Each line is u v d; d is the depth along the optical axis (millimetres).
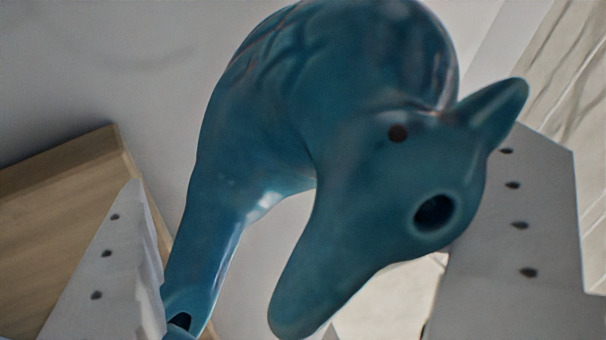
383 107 76
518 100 69
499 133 71
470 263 74
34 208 197
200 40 181
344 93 81
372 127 74
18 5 159
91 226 210
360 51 81
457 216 73
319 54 84
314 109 84
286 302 87
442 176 70
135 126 201
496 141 72
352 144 76
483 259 74
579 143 1586
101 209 204
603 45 1314
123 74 184
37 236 208
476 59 234
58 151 195
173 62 185
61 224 206
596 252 2140
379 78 80
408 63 81
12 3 158
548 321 55
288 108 88
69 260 222
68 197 196
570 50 1303
